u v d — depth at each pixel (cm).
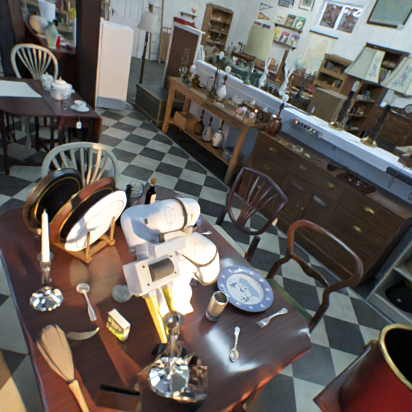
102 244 140.8
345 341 233.7
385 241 259.6
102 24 446.1
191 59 482.0
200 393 95.5
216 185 387.0
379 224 261.4
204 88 442.6
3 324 178.9
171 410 93.4
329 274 296.3
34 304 108.6
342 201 282.7
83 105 270.2
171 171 386.6
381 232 261.2
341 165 316.3
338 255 294.4
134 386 96.3
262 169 347.6
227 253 160.4
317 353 218.2
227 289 137.5
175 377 76.8
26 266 122.3
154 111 496.3
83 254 132.3
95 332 107.0
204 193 362.5
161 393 74.7
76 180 139.1
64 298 115.0
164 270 69.0
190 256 90.1
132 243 68.8
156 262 69.6
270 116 374.9
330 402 123.9
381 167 273.8
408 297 261.3
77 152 364.6
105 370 97.9
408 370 124.3
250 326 126.3
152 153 415.0
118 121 476.4
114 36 451.2
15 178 293.4
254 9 997.8
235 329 123.0
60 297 113.5
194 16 951.1
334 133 304.4
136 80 706.0
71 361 93.7
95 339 105.3
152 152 417.6
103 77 477.9
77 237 119.6
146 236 68.4
